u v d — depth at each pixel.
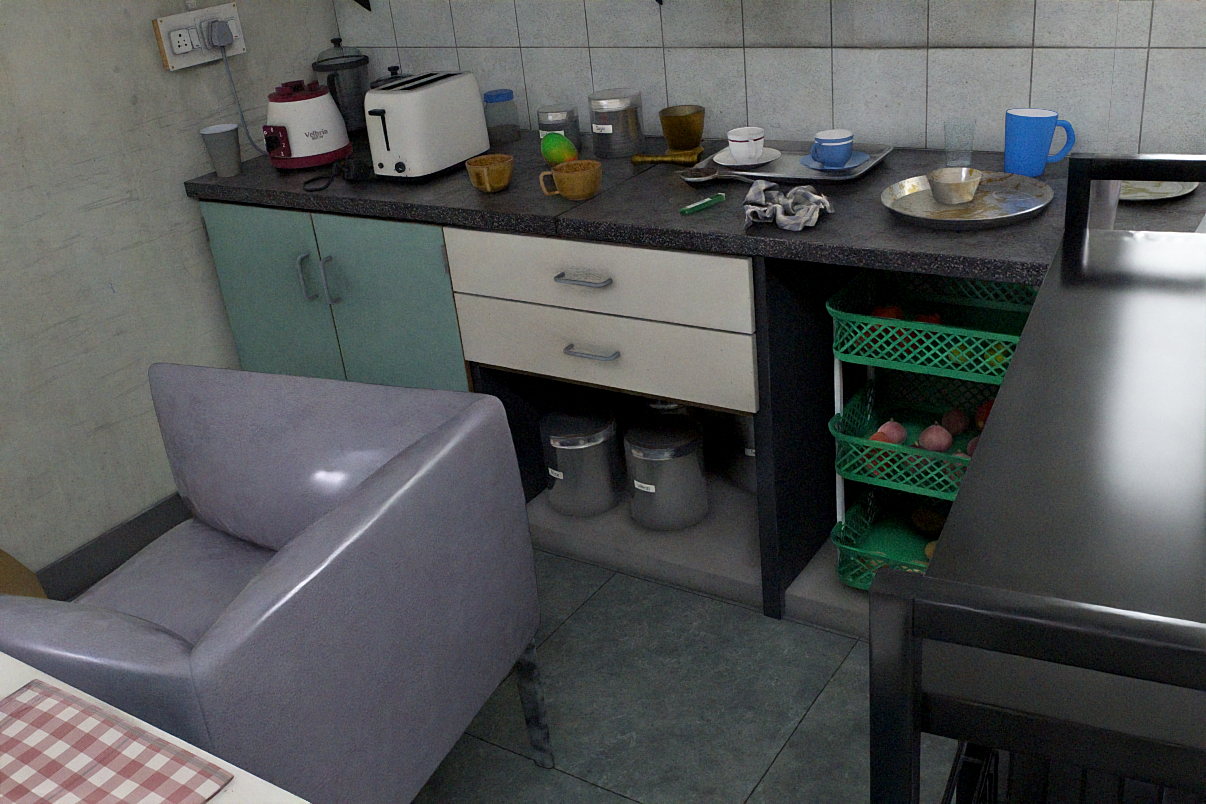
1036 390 0.997
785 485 2.274
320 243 2.627
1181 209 1.892
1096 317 1.119
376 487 1.530
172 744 0.832
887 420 2.412
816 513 2.435
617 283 2.209
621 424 3.081
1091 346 1.063
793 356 2.205
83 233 2.609
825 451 2.420
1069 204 1.343
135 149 2.682
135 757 0.825
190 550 1.900
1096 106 2.165
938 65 2.292
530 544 1.858
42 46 2.462
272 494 1.824
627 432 2.596
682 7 2.540
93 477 2.730
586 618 2.443
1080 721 0.640
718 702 2.168
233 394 1.899
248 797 0.787
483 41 2.871
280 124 2.711
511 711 2.205
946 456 2.068
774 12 2.430
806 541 2.414
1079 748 0.645
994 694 0.666
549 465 2.677
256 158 2.937
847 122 2.444
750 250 2.005
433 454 1.601
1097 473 0.867
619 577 2.566
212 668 1.230
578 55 2.738
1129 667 0.581
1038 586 0.752
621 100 2.508
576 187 2.264
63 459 2.658
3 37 2.392
